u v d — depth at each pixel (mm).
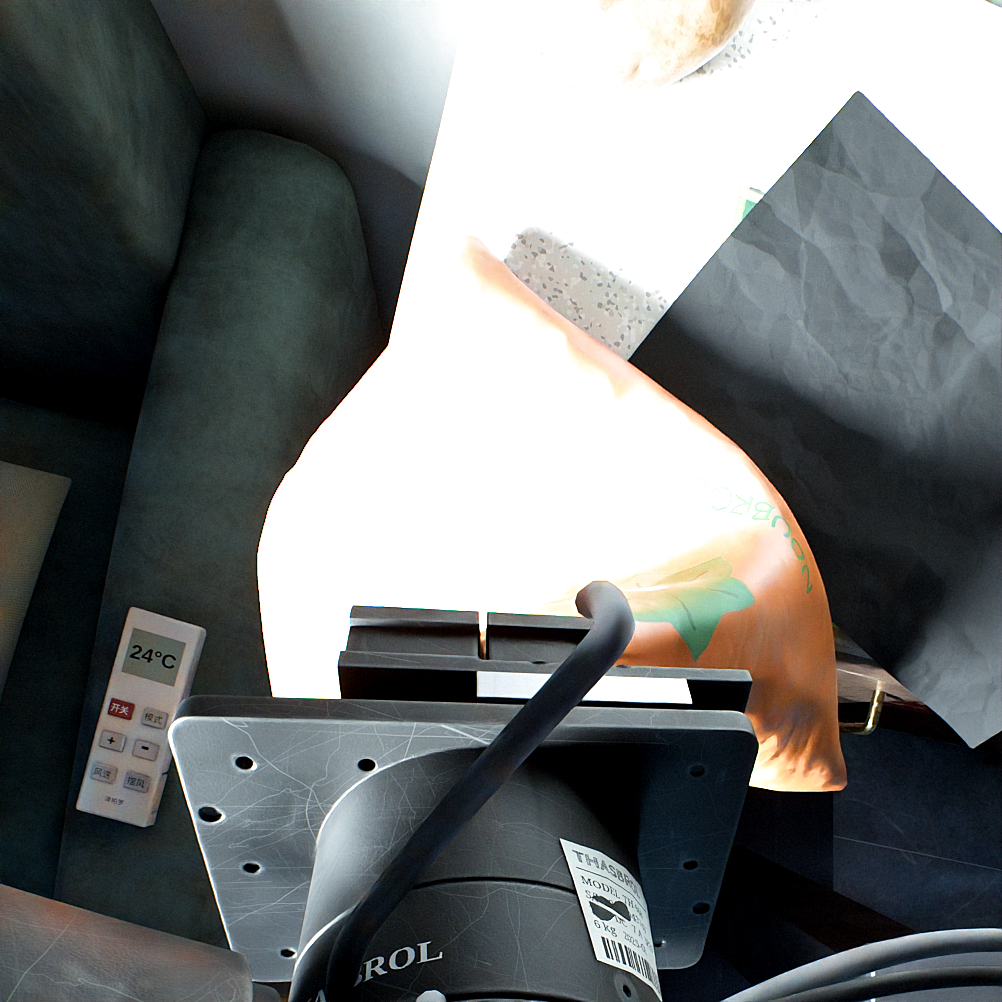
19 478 705
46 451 763
